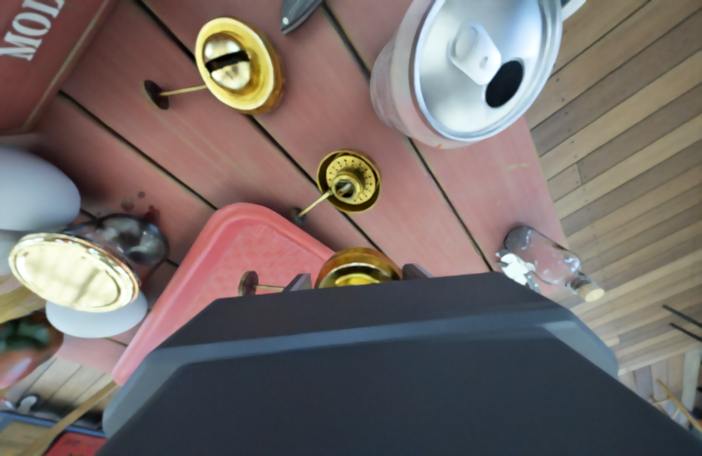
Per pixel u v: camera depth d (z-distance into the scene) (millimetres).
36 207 170
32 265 174
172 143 195
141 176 208
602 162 1005
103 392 638
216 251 240
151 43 161
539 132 916
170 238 244
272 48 151
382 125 200
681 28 768
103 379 1606
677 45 793
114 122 184
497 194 244
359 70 178
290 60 171
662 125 937
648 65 819
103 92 173
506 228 269
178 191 218
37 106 169
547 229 275
